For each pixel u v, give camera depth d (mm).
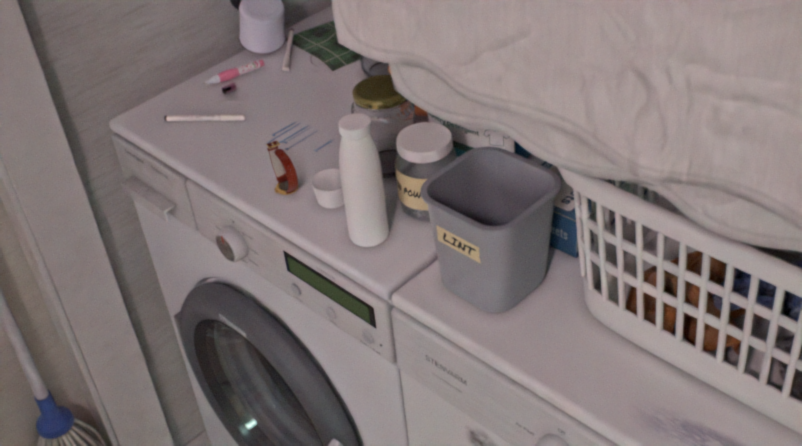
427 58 739
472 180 1249
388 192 1433
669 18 548
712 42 539
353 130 1226
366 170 1259
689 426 1052
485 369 1180
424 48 734
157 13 1743
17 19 1495
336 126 1586
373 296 1297
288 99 1666
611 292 1218
